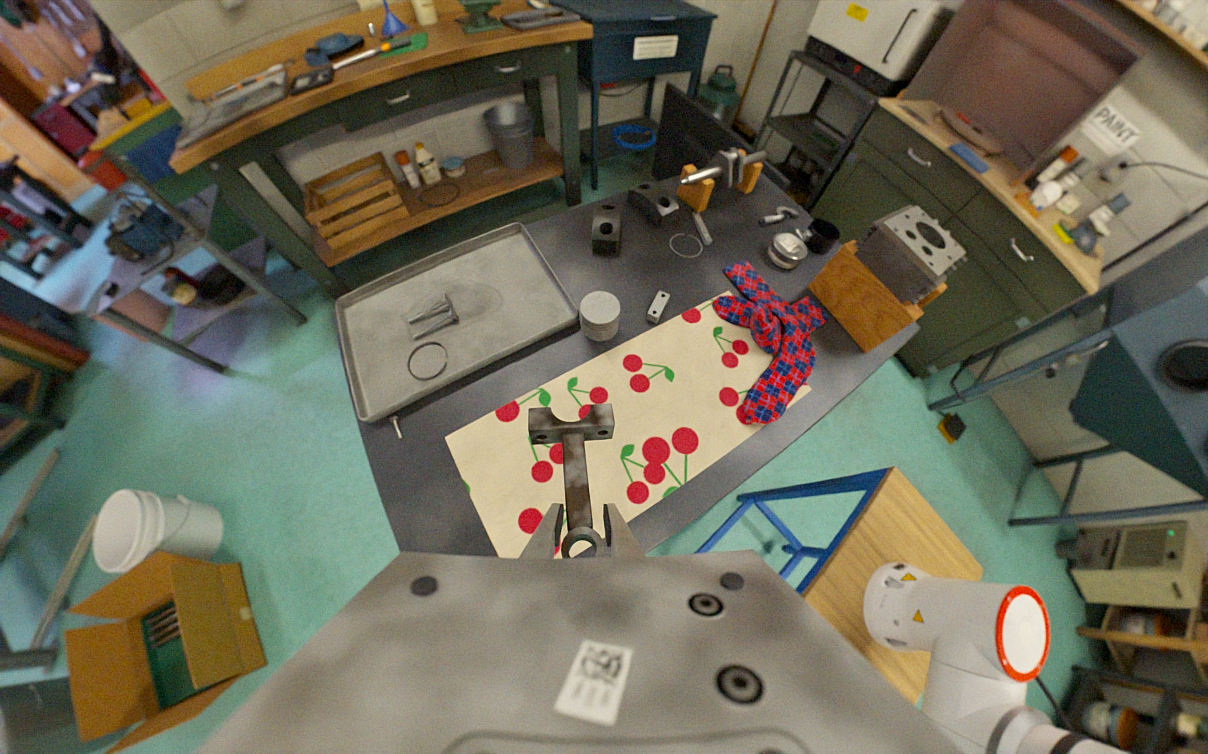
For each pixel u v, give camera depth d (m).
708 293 0.542
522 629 0.055
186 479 1.017
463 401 0.433
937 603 0.337
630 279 0.540
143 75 0.632
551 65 1.092
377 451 0.395
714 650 0.051
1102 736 0.656
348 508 1.085
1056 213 0.864
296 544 1.004
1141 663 0.793
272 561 0.963
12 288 0.843
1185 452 0.548
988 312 1.046
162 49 0.548
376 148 1.353
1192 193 0.504
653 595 0.068
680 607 0.064
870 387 1.490
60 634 0.604
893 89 1.078
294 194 1.222
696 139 1.432
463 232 1.672
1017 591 0.266
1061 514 1.018
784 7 1.415
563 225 0.580
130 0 0.390
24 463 0.828
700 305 0.529
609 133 1.856
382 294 0.489
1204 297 0.423
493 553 0.362
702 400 0.462
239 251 1.204
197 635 0.631
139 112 0.714
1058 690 0.907
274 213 0.938
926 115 1.007
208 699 0.590
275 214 0.943
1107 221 0.761
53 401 1.002
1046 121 0.808
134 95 1.796
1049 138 0.829
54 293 1.288
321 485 1.103
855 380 0.500
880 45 0.951
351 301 0.476
